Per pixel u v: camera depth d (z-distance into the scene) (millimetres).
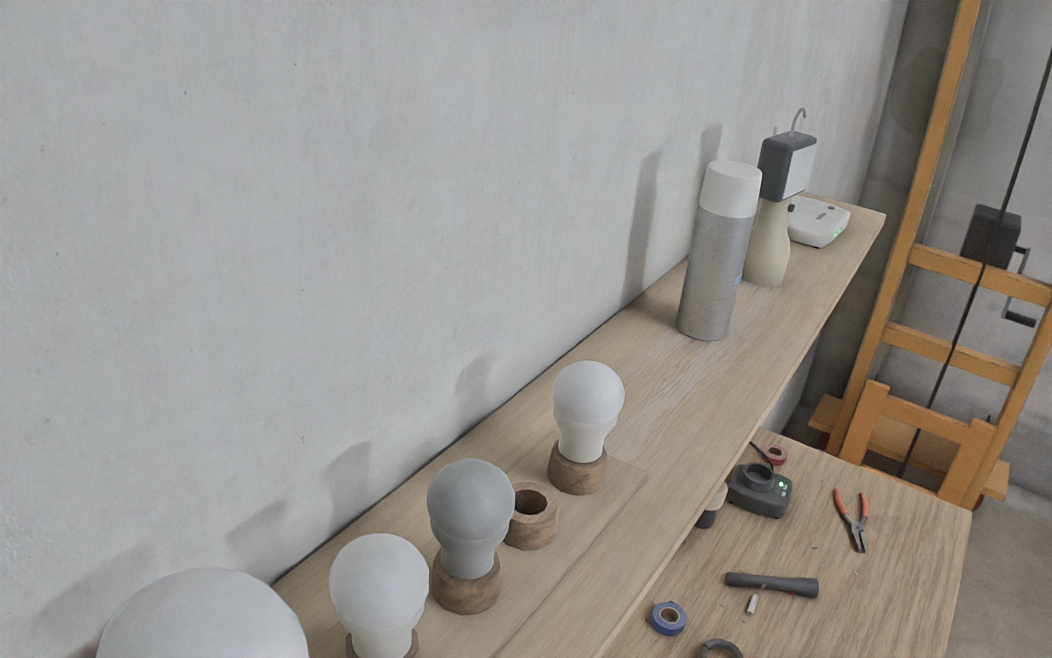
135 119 339
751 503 1406
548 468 653
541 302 754
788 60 1242
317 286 481
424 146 523
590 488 633
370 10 438
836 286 1032
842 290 1041
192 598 311
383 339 558
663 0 760
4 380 325
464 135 556
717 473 672
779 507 1386
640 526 610
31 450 347
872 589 1244
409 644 455
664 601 1220
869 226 1253
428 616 516
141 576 432
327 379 519
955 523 1392
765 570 1285
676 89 864
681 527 610
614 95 737
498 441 700
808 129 1553
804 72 1368
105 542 402
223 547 485
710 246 826
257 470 490
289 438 506
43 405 346
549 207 702
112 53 318
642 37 747
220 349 431
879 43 2039
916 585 1251
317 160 445
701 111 957
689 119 930
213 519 469
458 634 504
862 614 1196
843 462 1557
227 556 491
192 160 373
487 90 561
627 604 538
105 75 319
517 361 754
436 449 679
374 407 577
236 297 428
